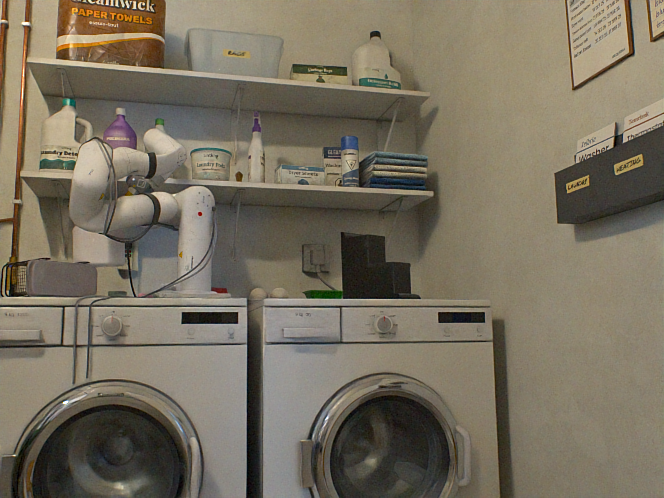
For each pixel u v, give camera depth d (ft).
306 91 7.845
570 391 5.495
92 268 5.968
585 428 5.291
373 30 9.096
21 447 5.118
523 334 6.228
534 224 6.088
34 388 5.320
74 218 5.674
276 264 8.296
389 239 8.387
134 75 7.320
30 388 5.312
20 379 5.304
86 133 7.329
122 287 7.797
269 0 8.776
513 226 6.452
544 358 5.878
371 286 6.654
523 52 6.346
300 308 5.943
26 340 5.343
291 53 8.747
